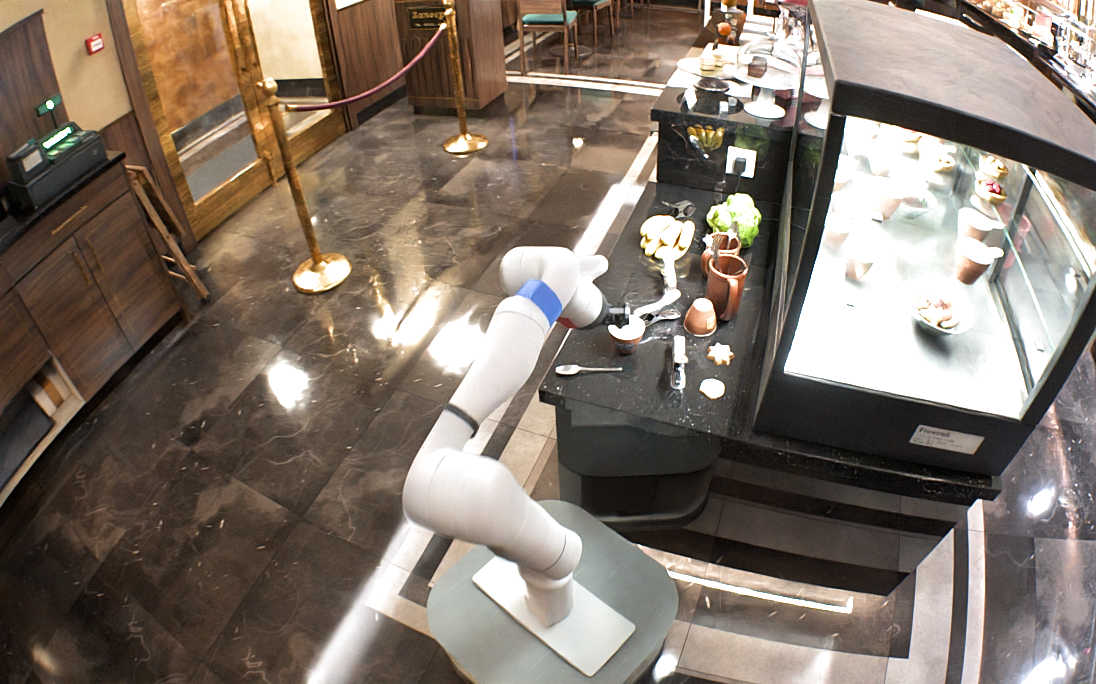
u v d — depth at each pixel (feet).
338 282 8.348
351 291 8.236
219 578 4.657
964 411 2.539
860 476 3.048
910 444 2.827
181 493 5.447
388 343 7.322
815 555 3.818
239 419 6.348
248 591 4.579
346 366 7.022
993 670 3.100
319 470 5.773
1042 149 1.640
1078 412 5.136
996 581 3.845
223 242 9.668
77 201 5.581
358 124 13.446
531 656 3.346
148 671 3.680
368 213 9.998
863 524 3.400
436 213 9.812
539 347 2.276
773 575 4.197
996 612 3.579
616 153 11.251
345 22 12.004
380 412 6.412
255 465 5.809
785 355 2.851
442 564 4.906
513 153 11.496
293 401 6.575
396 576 4.804
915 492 3.031
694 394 3.586
